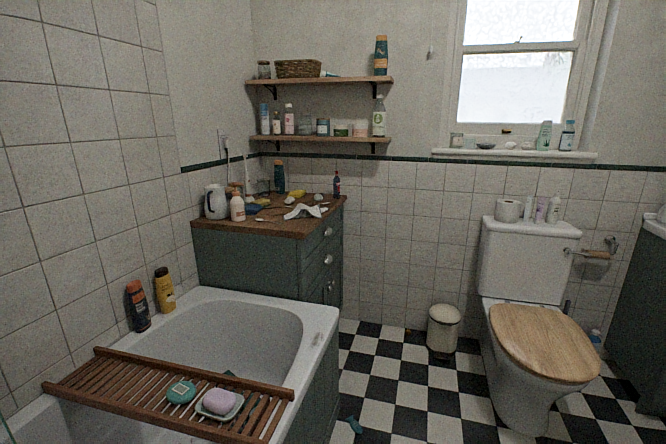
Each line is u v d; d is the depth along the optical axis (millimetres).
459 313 1742
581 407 1443
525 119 1631
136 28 1045
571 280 1658
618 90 1373
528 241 1470
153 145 1152
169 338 1197
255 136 1734
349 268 1988
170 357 1208
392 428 1350
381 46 1484
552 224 1495
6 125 740
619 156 1444
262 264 1329
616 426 1347
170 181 1244
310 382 951
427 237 1796
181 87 1267
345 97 1692
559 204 1463
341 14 1575
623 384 1568
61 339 899
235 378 873
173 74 1222
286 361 1312
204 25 1361
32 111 789
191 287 1403
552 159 1505
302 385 894
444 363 1716
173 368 917
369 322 2071
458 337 1924
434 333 1748
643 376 1387
